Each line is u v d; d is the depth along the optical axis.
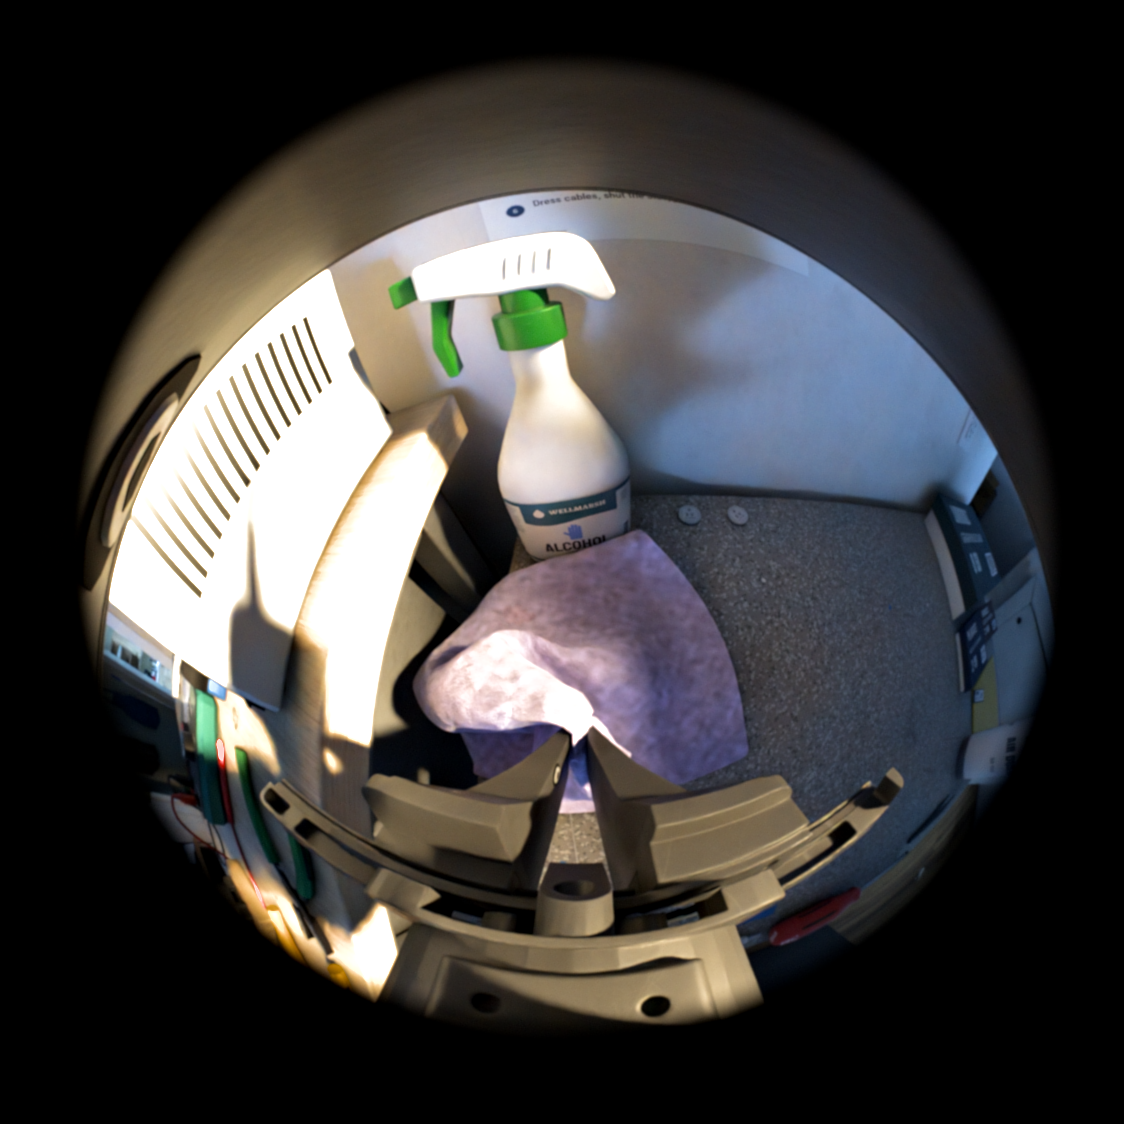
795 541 0.221
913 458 0.151
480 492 0.313
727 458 0.245
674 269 0.118
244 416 0.051
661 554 0.206
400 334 0.162
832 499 0.254
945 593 0.115
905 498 0.204
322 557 0.125
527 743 0.165
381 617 0.132
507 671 0.131
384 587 0.137
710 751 0.145
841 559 0.200
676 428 0.229
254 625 0.066
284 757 0.058
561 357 0.127
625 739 0.157
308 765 0.060
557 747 0.083
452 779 0.271
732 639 0.189
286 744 0.063
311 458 0.104
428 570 0.279
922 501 0.189
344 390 0.116
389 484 0.146
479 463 0.279
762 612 0.195
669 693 0.171
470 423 0.241
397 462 0.157
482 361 0.192
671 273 0.121
